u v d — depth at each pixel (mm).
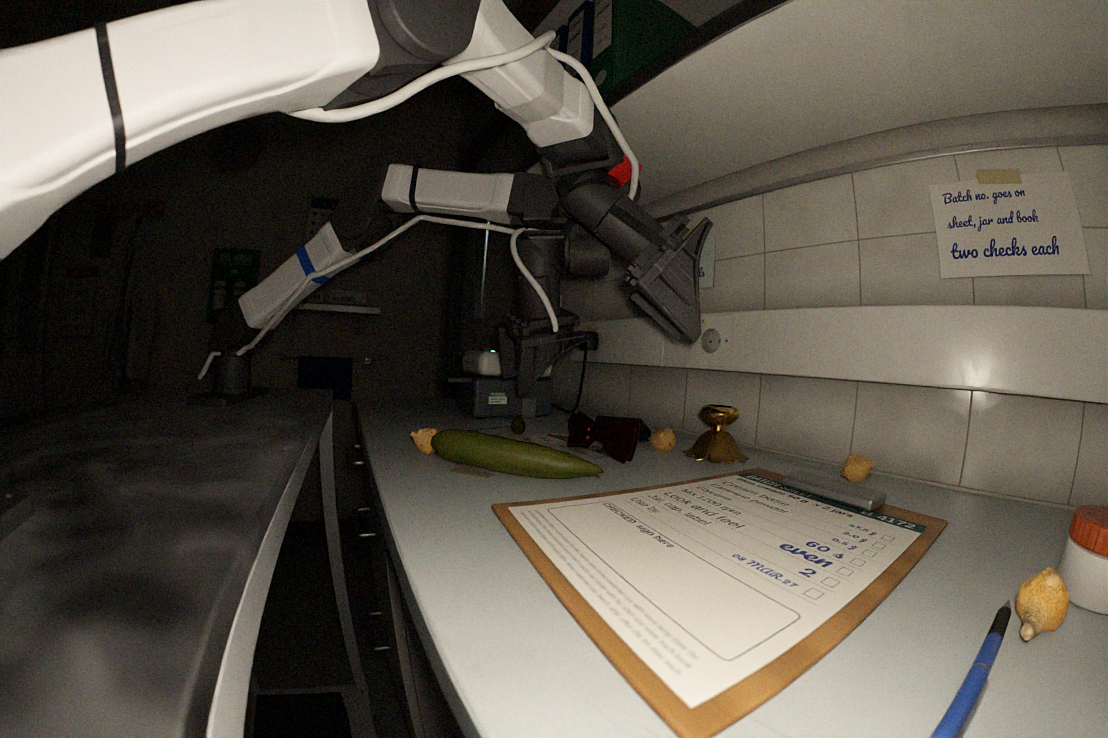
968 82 205
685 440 602
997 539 176
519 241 482
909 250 355
